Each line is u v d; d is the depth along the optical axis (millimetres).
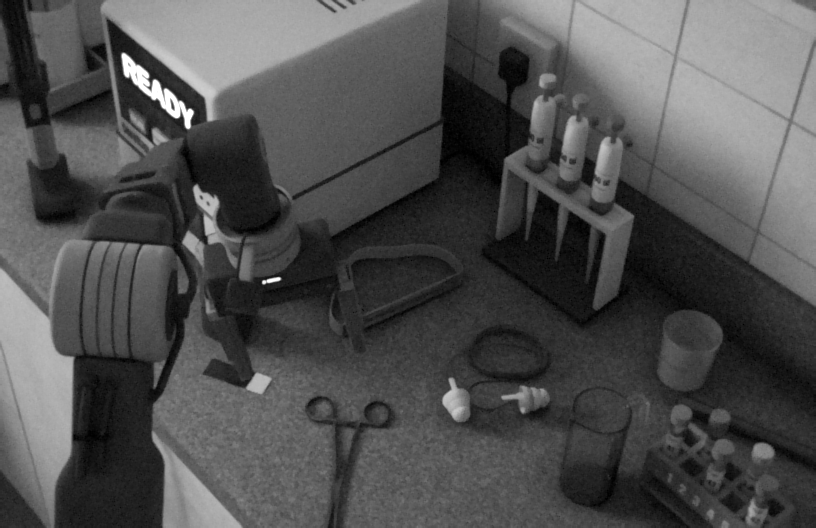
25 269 1516
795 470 1332
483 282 1525
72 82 1722
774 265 1393
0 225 1572
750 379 1424
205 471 1313
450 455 1331
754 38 1273
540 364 1424
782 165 1320
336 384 1398
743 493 1234
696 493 1238
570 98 1527
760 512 1189
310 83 1379
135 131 1500
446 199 1636
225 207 1000
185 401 1374
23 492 2222
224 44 1365
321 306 1486
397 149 1555
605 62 1453
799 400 1404
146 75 1401
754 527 1206
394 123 1522
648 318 1489
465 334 1461
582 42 1467
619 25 1410
